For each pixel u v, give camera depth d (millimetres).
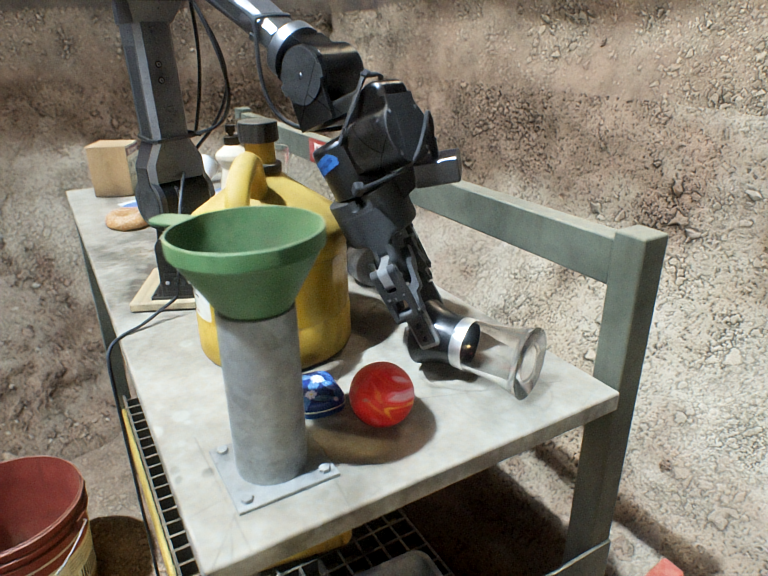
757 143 979
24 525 1377
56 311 1946
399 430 533
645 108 1173
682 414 1076
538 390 590
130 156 1300
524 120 1483
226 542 418
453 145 1709
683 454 1055
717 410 1031
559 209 1399
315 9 2222
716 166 1044
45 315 1904
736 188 1013
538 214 641
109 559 1405
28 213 1953
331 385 571
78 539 1182
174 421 550
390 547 1105
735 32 1022
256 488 462
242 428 445
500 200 691
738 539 960
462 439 521
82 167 1997
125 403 1530
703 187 1070
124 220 1073
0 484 1323
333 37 2265
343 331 658
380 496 459
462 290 1651
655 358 1139
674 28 1128
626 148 1213
